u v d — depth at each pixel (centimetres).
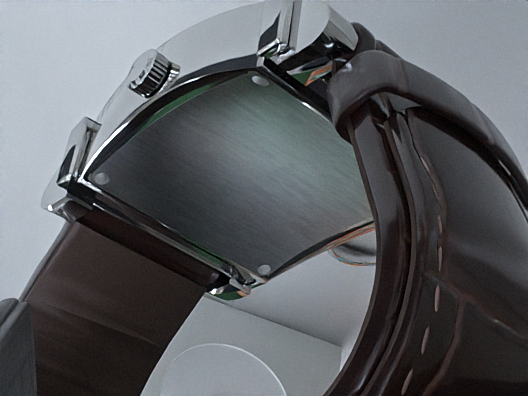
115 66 16.6
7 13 16.2
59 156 18.3
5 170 18.8
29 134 18.0
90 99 17.2
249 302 20.6
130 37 16.2
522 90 15.8
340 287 19.8
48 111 17.6
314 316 20.6
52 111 17.6
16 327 8.6
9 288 21.4
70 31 16.2
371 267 19.3
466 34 15.2
